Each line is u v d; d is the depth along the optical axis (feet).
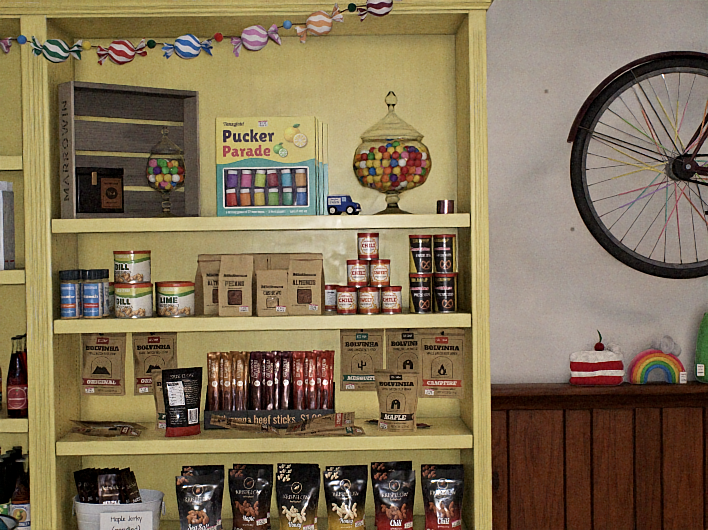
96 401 11.890
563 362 12.104
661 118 12.068
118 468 11.411
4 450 11.883
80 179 10.798
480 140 10.746
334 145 11.878
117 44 10.241
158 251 11.868
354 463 11.952
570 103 12.048
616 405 11.977
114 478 11.184
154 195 11.550
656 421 12.057
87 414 11.891
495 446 12.035
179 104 11.727
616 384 11.783
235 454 11.927
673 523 12.088
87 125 11.077
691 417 12.067
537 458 12.043
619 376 11.783
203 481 10.978
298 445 10.786
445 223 10.766
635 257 11.145
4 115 11.810
